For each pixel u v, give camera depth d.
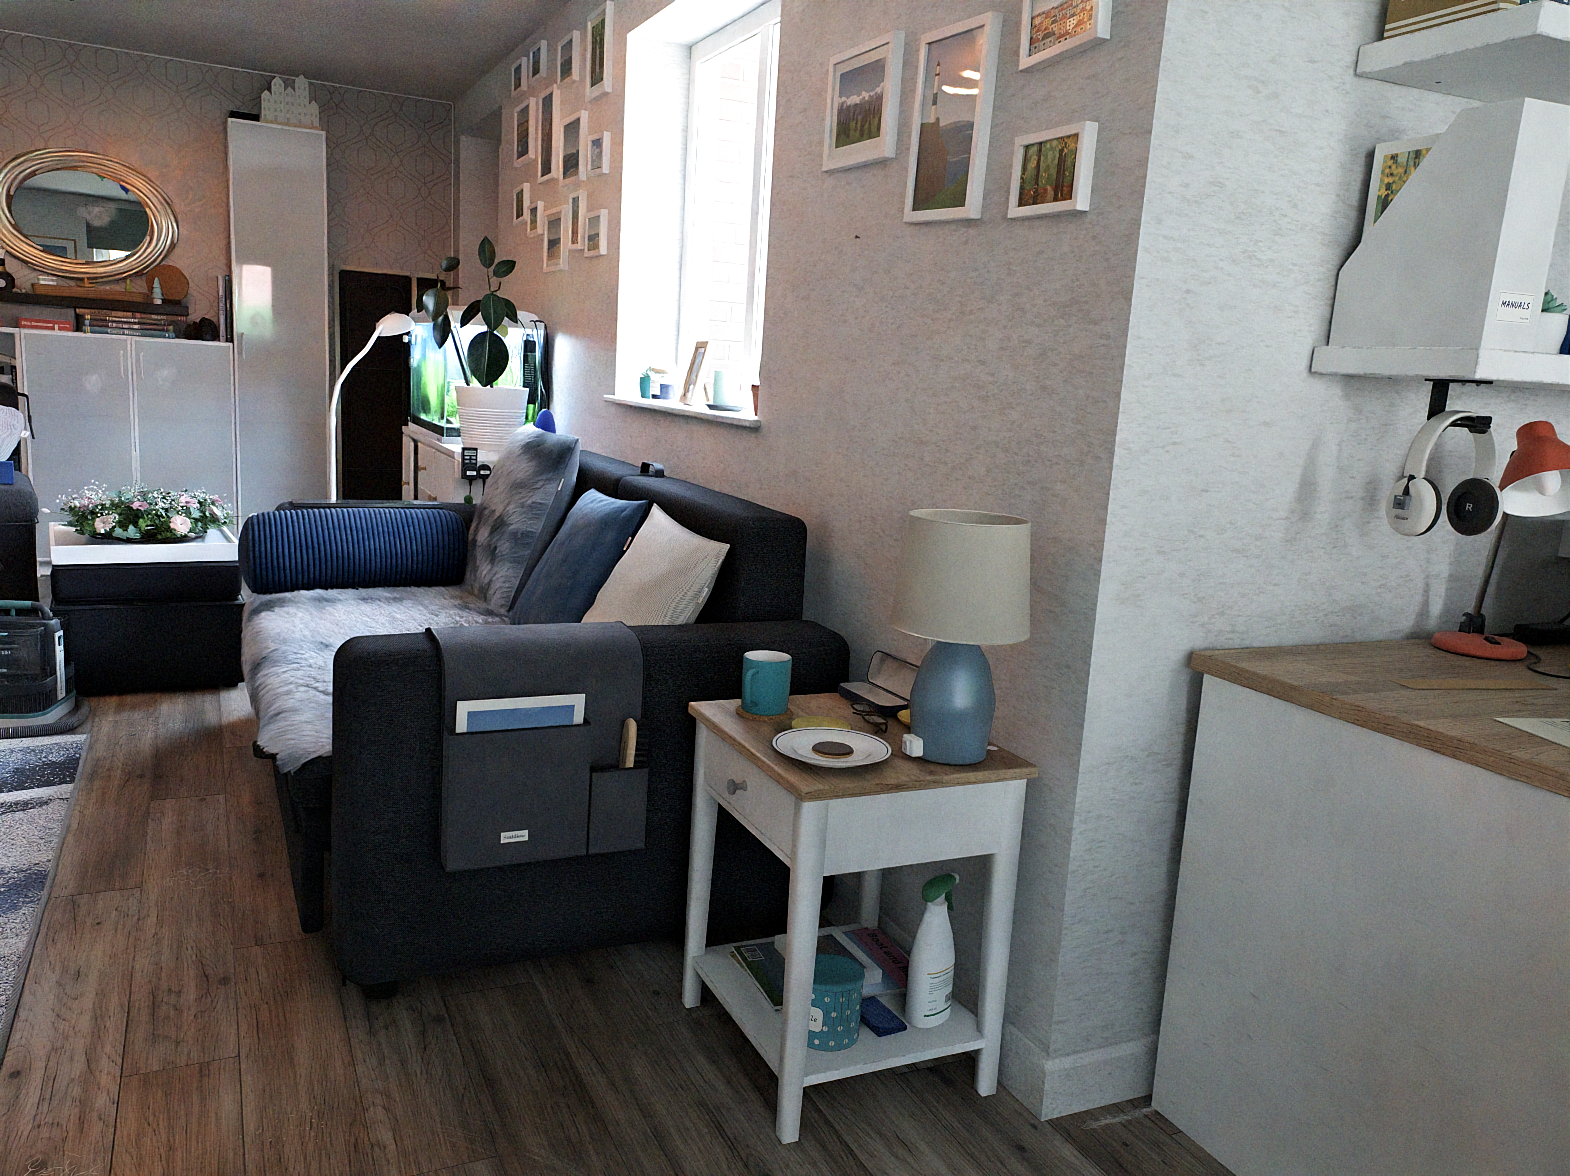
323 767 2.138
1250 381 1.813
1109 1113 1.930
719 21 3.425
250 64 5.516
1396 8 1.742
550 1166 1.721
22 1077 1.861
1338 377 1.887
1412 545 2.030
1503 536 2.123
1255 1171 1.768
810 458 2.597
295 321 5.622
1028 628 1.808
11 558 3.833
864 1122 1.864
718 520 2.476
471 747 1.973
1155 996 1.975
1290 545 1.913
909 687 2.124
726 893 2.298
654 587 2.471
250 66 5.557
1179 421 1.770
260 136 5.426
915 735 1.851
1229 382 1.796
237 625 3.876
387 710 1.966
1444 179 1.676
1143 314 1.706
